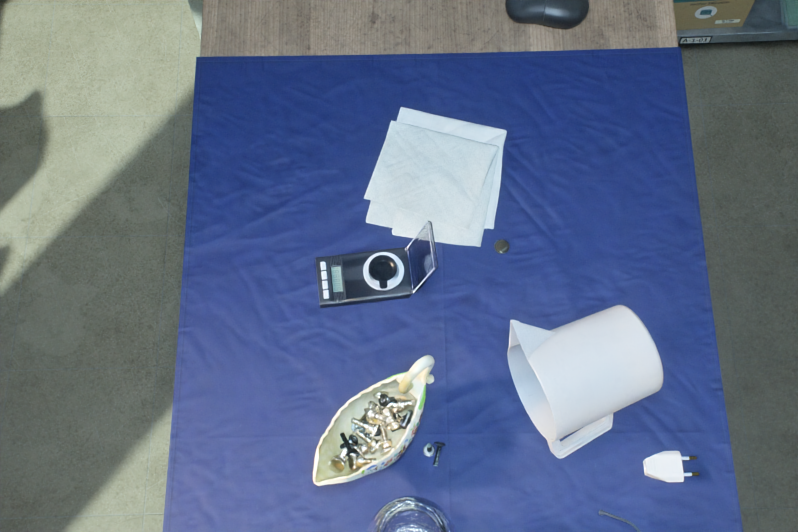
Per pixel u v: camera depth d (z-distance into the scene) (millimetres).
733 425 2228
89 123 2513
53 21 2616
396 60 1489
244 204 1412
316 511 1263
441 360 1328
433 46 1497
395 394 1288
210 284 1371
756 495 2176
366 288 1351
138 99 2535
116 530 2170
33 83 2554
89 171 2467
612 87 1467
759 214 2401
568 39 1497
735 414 2236
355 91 1472
